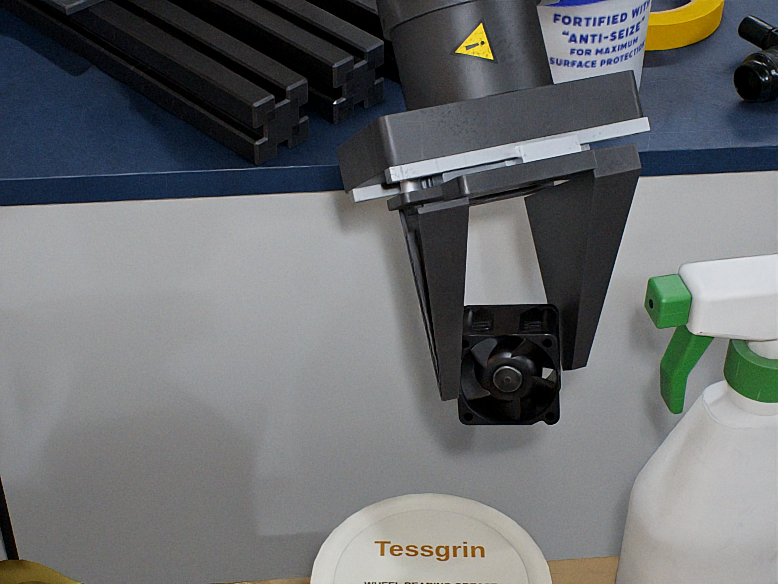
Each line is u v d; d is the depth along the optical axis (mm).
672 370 609
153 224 835
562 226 568
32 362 892
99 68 882
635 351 935
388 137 511
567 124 528
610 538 1049
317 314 890
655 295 582
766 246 890
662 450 662
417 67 536
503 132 521
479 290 890
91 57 881
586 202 541
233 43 827
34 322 872
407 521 728
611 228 548
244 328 891
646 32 840
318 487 986
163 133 828
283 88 793
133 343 890
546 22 811
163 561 1018
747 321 590
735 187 859
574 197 551
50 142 820
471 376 581
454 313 547
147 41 828
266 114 788
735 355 616
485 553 712
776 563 668
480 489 1003
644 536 668
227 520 998
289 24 844
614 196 538
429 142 514
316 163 807
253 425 944
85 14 862
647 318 918
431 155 514
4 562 726
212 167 803
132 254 847
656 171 831
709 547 652
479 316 587
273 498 989
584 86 531
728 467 635
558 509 1024
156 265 854
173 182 804
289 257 860
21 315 868
